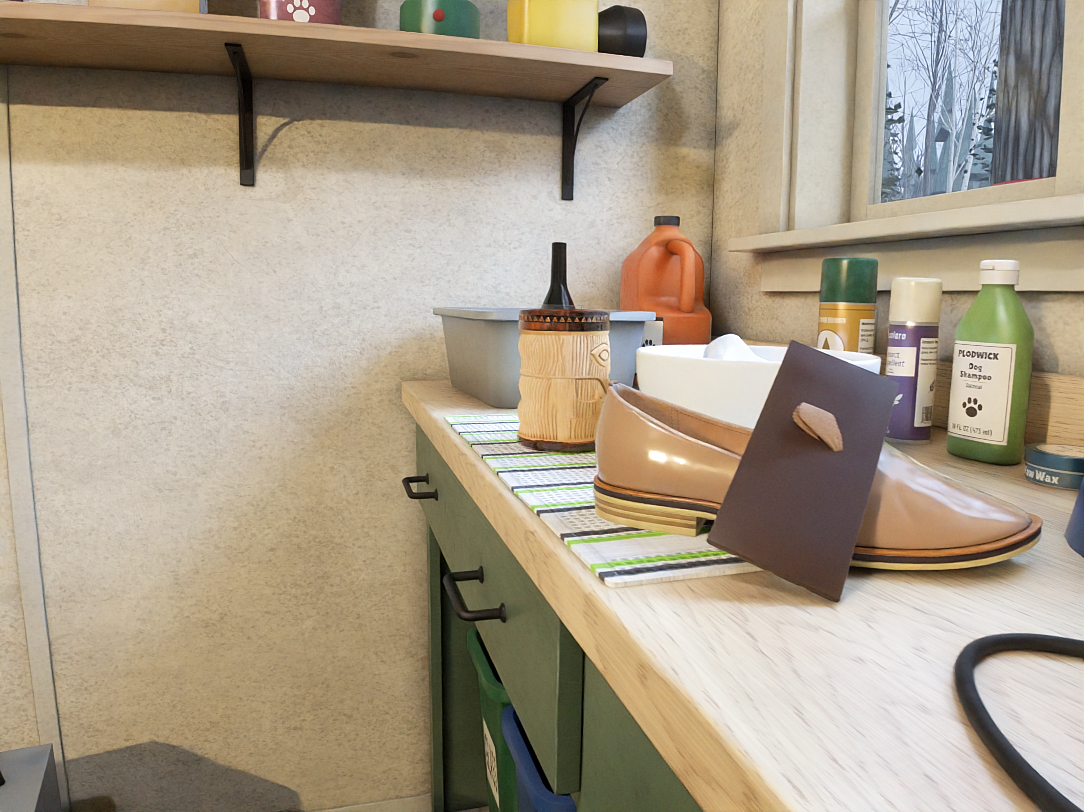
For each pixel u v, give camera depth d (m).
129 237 1.152
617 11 1.175
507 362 0.965
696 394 0.607
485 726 1.270
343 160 1.229
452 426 0.835
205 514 1.243
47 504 1.169
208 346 1.209
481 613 0.643
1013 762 0.217
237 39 0.988
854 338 0.849
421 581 1.368
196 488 1.233
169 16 0.935
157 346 1.186
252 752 1.320
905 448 0.750
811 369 0.447
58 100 1.096
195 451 1.225
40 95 1.087
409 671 1.385
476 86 1.220
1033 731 0.245
